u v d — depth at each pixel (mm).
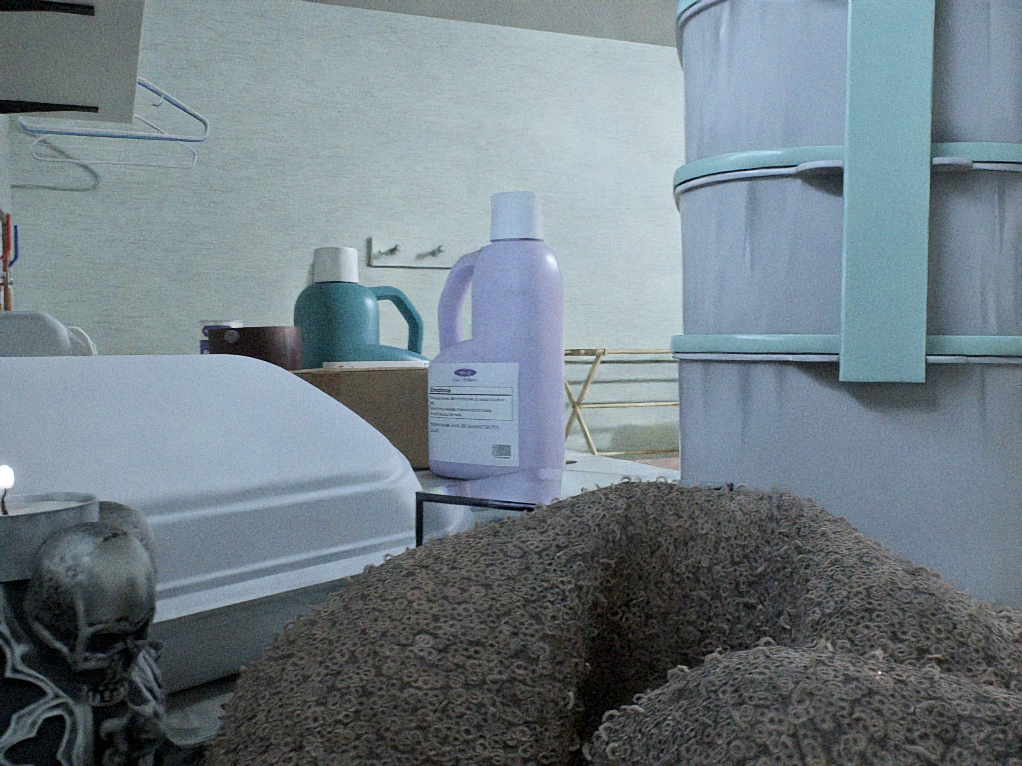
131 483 332
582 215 3412
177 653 339
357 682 158
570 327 3404
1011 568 342
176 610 325
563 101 3376
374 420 1068
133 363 423
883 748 110
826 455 345
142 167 2877
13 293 2758
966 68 332
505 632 165
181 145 2916
